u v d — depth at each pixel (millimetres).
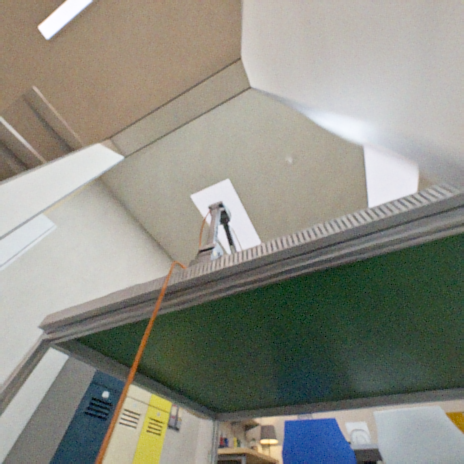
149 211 2931
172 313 640
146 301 584
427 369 884
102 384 1458
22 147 1072
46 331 698
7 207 830
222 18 1746
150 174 2596
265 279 489
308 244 439
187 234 3178
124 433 1484
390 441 1092
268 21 236
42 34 1820
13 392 576
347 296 577
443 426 1038
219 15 1736
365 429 1537
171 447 2296
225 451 2704
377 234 423
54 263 1838
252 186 2679
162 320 666
